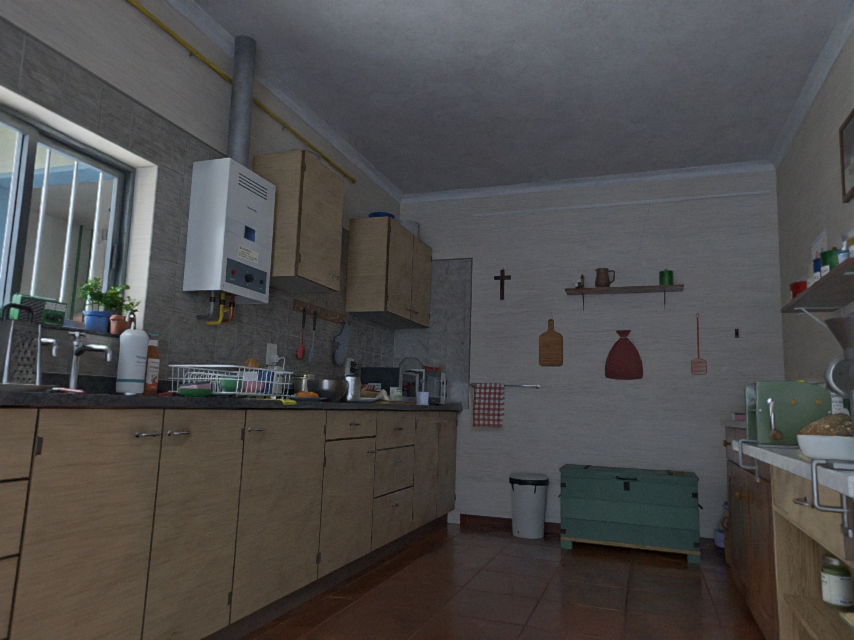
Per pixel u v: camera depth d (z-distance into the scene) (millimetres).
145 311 2517
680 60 3066
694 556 3680
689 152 4125
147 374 2399
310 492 2637
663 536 3749
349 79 3331
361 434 3116
